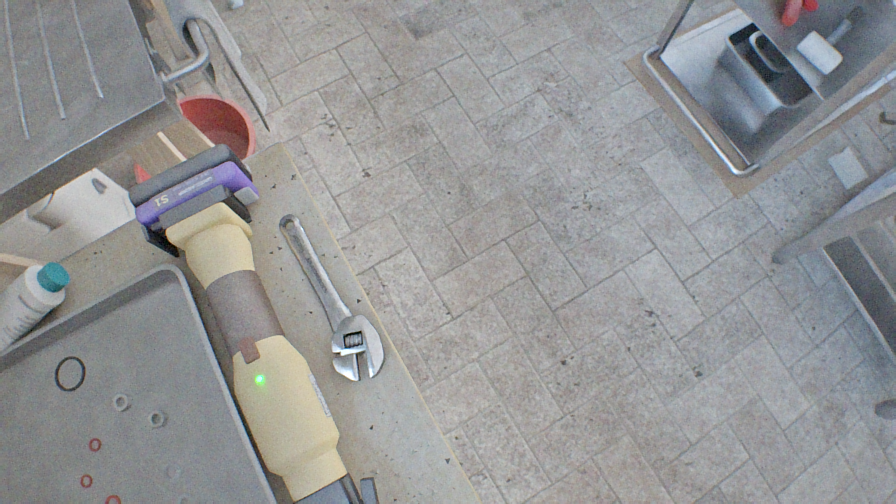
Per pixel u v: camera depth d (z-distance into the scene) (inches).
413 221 55.15
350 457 18.70
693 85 59.23
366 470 18.56
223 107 54.90
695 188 56.66
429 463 18.63
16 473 17.94
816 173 57.53
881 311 46.36
